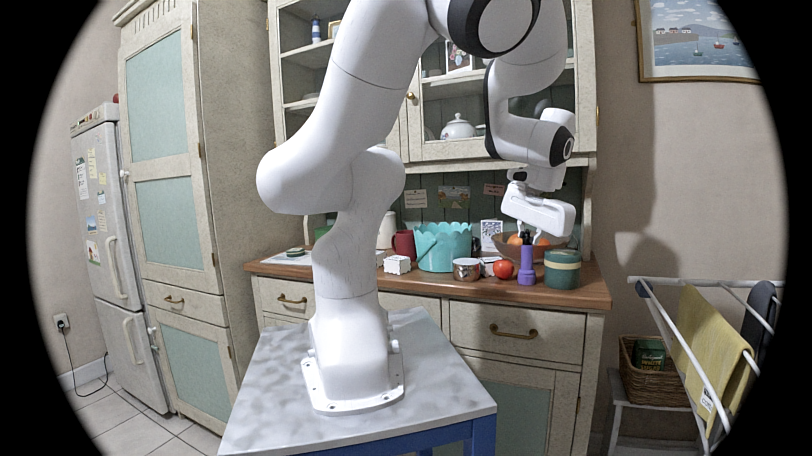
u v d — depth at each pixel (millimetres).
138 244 1358
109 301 1516
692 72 925
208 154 1097
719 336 428
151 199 1264
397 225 1422
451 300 896
